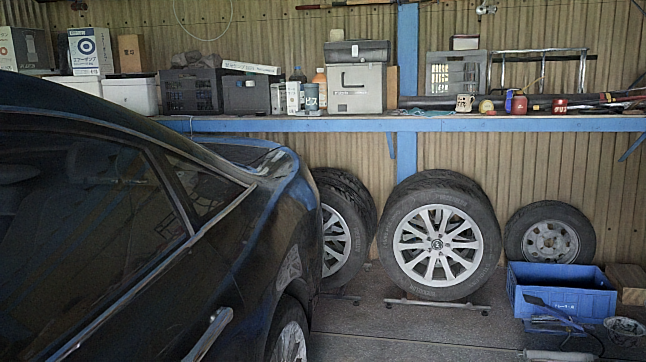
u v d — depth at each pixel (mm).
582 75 2692
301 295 1854
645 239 3152
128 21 3551
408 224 2745
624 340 2397
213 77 2821
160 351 899
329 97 2655
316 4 3253
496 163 3225
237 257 1283
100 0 3564
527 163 3200
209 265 1160
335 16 3228
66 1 3636
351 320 2744
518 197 3244
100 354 797
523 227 3024
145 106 2946
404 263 2809
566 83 3023
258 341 1253
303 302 1883
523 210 3042
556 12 2943
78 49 3001
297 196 1899
